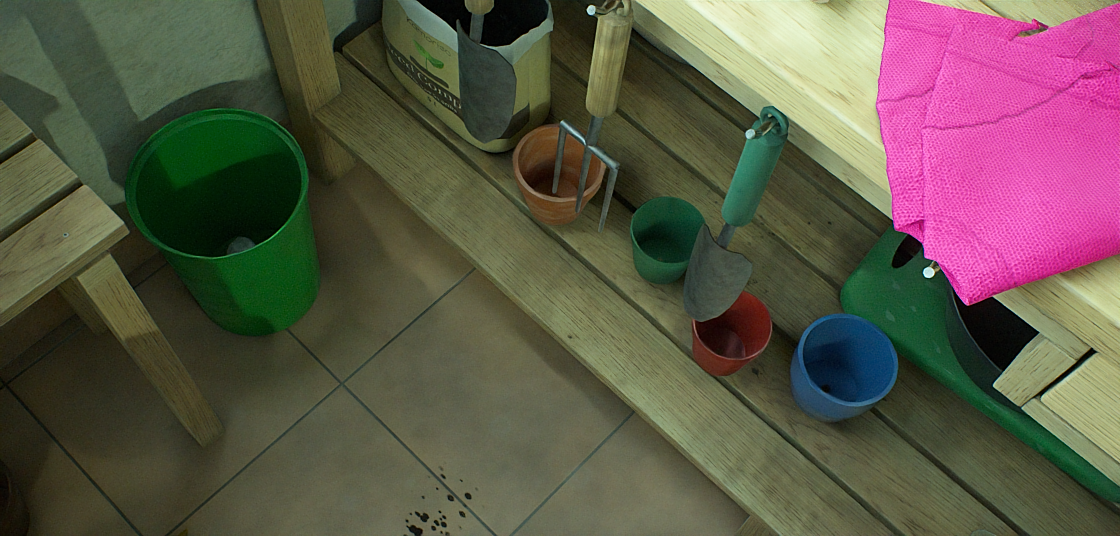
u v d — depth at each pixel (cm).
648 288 133.0
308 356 145.1
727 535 137.9
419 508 137.0
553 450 141.4
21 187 97.1
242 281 129.7
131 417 140.0
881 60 63.1
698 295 90.4
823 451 125.1
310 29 129.3
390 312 148.7
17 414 139.4
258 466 138.2
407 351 146.3
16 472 136.1
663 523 138.0
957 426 127.4
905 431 126.8
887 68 62.7
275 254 128.2
